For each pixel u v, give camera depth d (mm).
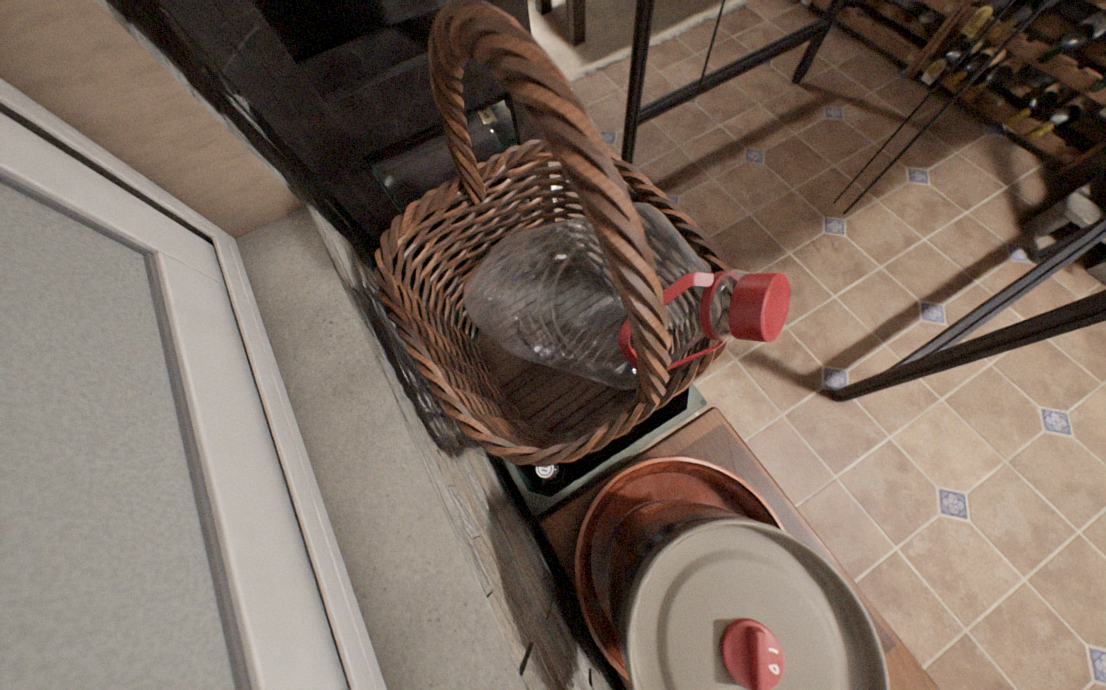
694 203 1325
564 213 479
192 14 230
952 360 715
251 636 176
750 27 1659
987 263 1182
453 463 349
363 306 369
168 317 242
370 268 484
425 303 417
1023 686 812
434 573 242
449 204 392
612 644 388
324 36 385
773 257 1229
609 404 491
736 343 1128
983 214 1248
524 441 343
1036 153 1327
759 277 221
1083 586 870
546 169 420
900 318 1131
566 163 158
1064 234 1205
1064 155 1252
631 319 202
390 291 340
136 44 227
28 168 204
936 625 858
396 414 282
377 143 351
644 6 899
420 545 249
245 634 176
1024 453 978
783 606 215
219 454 215
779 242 1250
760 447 1017
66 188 220
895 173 1327
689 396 497
